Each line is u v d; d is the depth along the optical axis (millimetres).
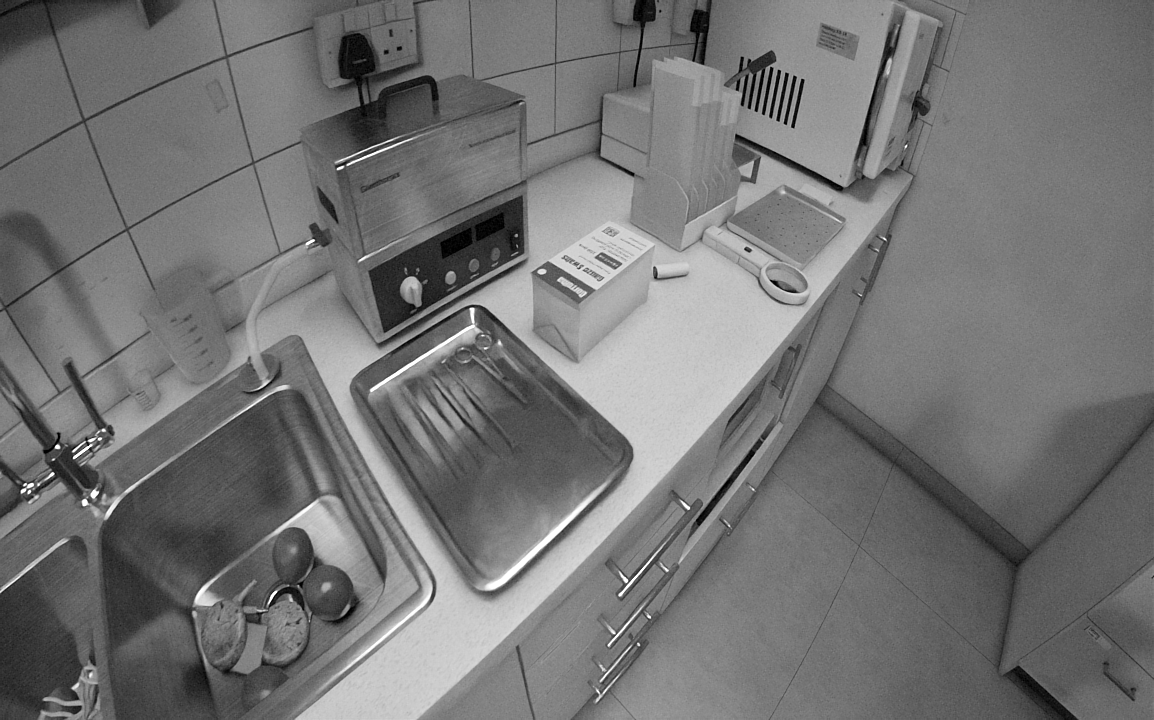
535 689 620
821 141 991
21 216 322
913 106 981
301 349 586
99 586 340
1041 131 858
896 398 1548
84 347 442
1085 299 906
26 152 304
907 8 815
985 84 930
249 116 509
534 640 503
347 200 464
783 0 898
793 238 839
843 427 1758
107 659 297
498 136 573
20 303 352
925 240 1256
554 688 704
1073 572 944
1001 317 1138
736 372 598
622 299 619
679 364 602
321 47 517
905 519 1479
